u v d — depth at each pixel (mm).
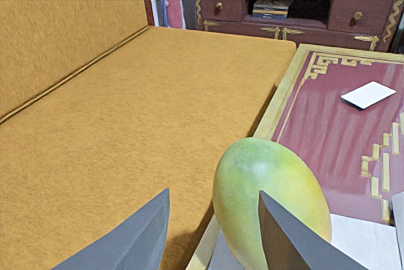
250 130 813
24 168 730
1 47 835
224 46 1226
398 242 350
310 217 263
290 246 84
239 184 265
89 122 865
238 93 935
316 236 86
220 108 876
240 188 265
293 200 260
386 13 1316
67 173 706
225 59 1130
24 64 908
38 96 980
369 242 353
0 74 849
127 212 607
